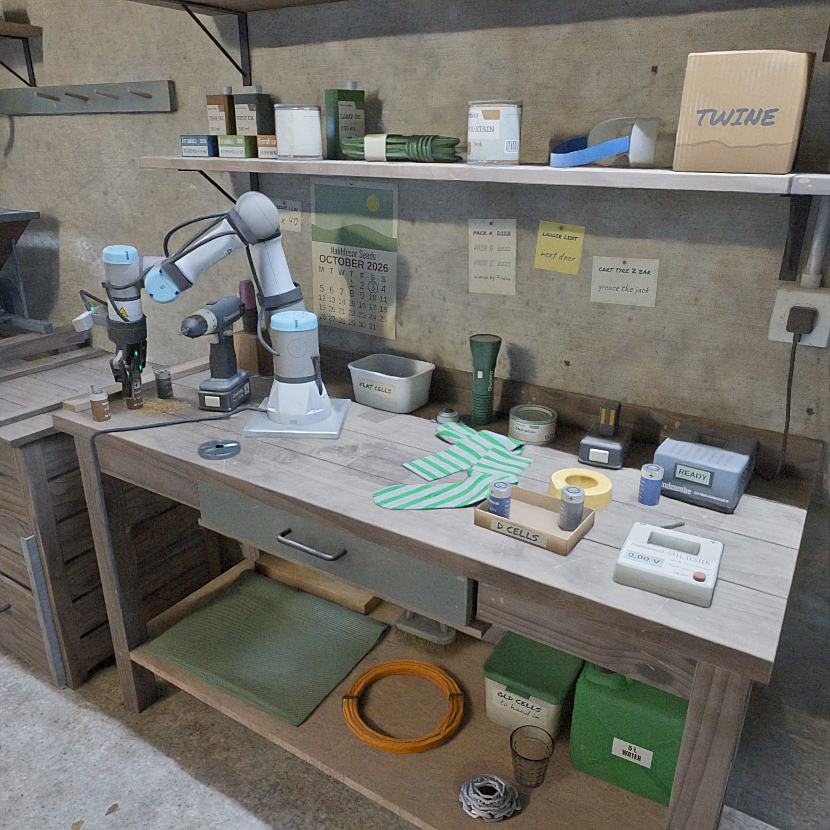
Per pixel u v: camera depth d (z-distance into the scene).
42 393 1.807
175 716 1.740
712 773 0.905
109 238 2.051
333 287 1.652
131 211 1.961
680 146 0.969
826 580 1.258
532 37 1.240
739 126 0.925
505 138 1.117
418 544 1.019
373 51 1.414
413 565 1.077
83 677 1.834
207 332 1.387
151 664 1.638
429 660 1.656
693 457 1.103
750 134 0.921
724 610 0.867
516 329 1.434
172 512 1.989
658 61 1.146
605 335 1.337
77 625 1.795
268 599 1.858
